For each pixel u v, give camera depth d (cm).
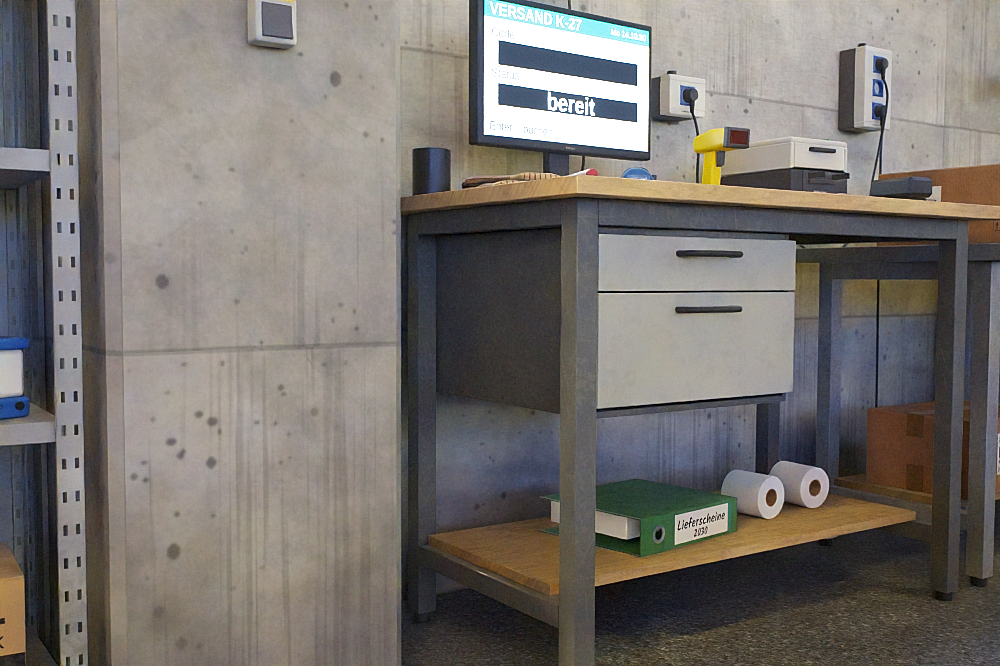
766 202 191.0
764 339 200.3
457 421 243.1
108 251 155.7
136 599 159.0
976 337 249.0
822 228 207.7
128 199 155.5
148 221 157.3
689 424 285.2
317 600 176.0
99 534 163.4
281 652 172.8
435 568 215.0
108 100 154.4
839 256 276.1
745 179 258.9
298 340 171.8
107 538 159.2
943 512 238.2
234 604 167.8
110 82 154.2
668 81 262.8
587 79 230.8
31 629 182.3
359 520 179.7
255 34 161.5
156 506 160.1
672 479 282.6
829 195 200.8
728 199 185.5
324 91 172.3
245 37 164.3
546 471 258.4
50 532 195.4
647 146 242.9
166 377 160.0
